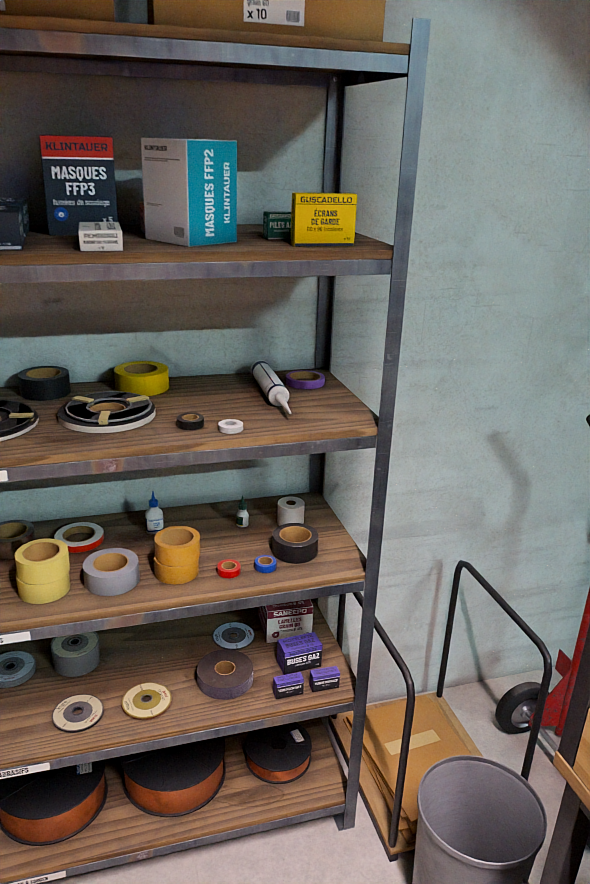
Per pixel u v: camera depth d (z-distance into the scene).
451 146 1.801
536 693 2.319
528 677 2.650
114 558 1.658
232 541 1.812
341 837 2.016
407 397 2.056
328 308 1.873
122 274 1.266
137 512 1.935
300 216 1.367
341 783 2.044
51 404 1.614
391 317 1.444
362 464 2.102
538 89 1.807
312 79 1.637
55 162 1.390
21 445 1.399
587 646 1.066
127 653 1.969
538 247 1.985
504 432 2.204
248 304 1.814
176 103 1.586
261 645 2.018
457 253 1.922
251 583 1.644
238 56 1.181
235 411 1.608
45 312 1.682
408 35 1.667
